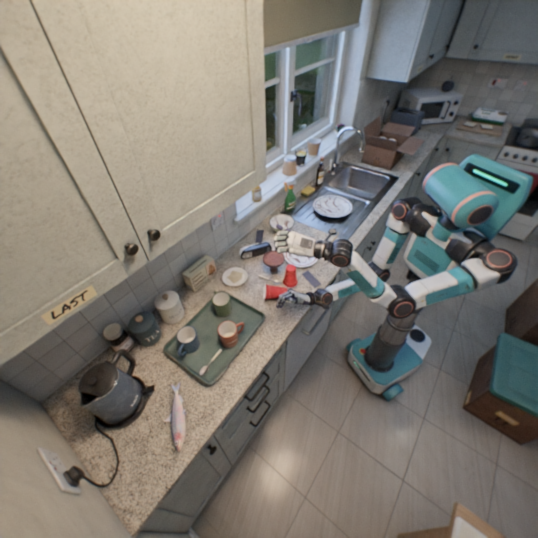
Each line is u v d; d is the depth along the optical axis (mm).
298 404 1896
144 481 901
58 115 507
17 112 468
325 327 2066
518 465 1622
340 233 1735
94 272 704
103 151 594
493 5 2284
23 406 918
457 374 1998
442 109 2809
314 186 2127
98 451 964
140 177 687
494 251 946
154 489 886
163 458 943
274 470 1646
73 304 685
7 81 444
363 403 1886
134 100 608
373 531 1451
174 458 942
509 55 2387
